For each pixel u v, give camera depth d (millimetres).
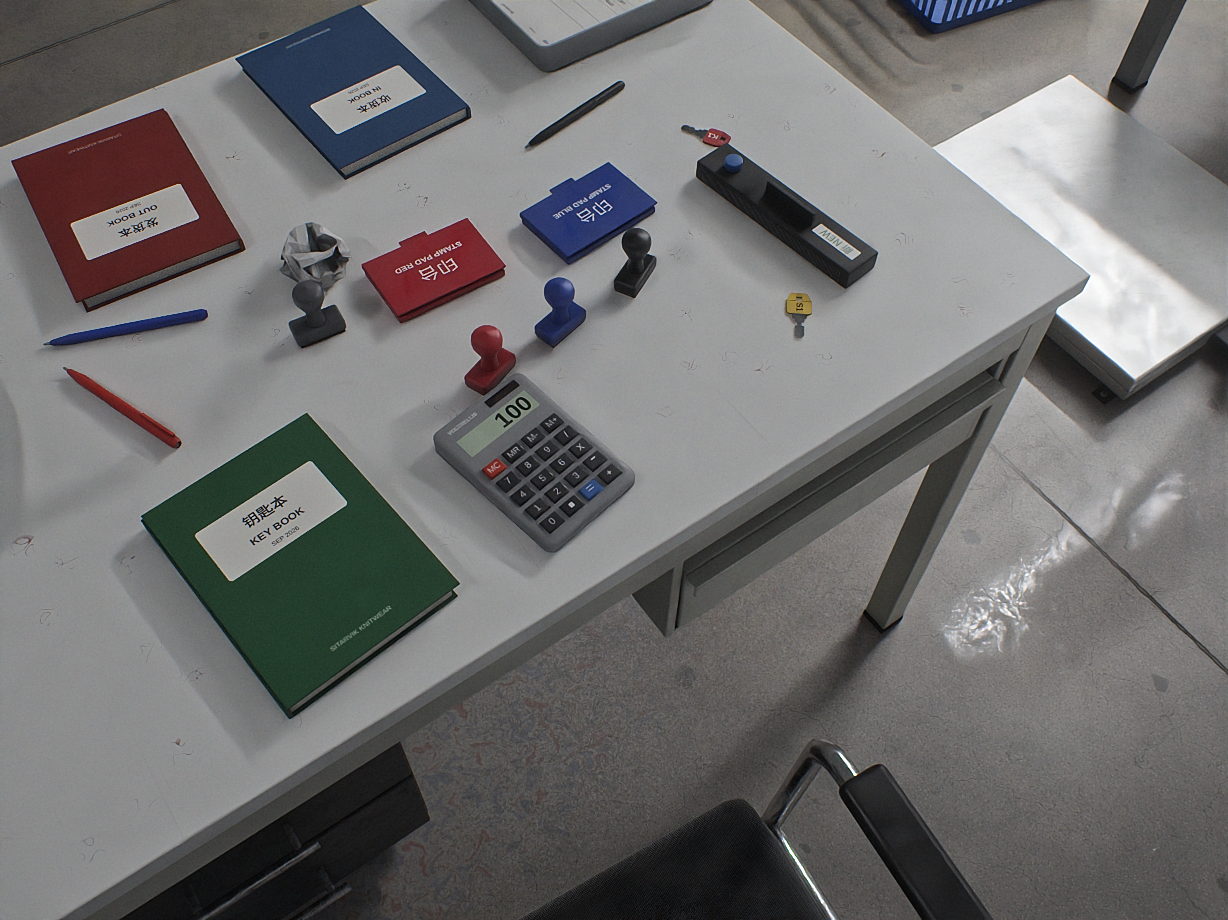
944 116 2334
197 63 2396
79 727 828
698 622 1703
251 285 1064
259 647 846
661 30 1280
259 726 830
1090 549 1780
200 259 1071
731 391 1003
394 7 1297
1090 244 2030
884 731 1614
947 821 1545
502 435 953
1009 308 1060
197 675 851
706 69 1244
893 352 1030
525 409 967
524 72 1237
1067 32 2490
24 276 1067
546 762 1583
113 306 1048
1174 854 1525
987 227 1118
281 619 858
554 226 1091
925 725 1619
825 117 1203
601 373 1013
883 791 886
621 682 1649
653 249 1096
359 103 1180
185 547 891
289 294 1059
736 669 1663
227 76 1228
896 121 1201
